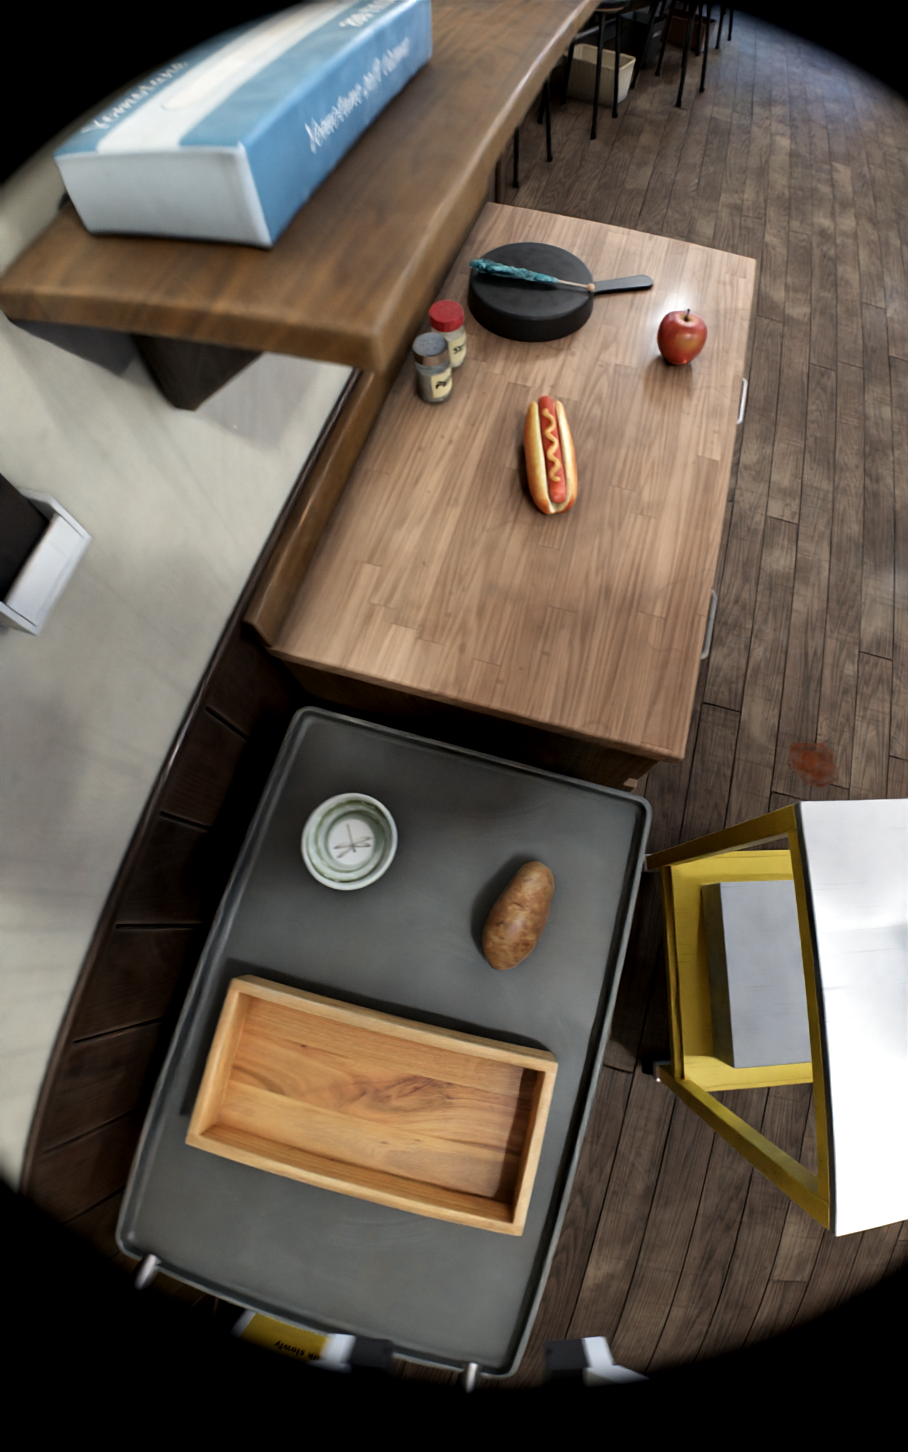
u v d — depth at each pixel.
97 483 0.370
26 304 0.252
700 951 1.133
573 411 0.769
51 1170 0.447
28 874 0.388
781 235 2.250
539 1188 0.529
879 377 1.981
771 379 1.948
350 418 0.680
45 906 0.411
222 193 0.224
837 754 1.505
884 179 2.496
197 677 0.550
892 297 2.149
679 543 0.704
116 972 0.519
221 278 0.243
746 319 0.846
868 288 2.159
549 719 0.625
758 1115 1.216
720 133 2.541
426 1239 0.510
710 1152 1.196
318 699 0.824
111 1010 0.521
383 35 0.259
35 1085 0.422
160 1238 0.494
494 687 0.636
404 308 0.251
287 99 0.217
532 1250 0.509
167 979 0.618
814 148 2.553
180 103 0.218
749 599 1.651
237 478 0.529
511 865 0.634
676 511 0.720
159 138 0.206
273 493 0.598
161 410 0.409
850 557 1.711
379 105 0.285
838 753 1.505
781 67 2.954
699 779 1.473
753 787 1.470
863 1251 1.102
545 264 0.820
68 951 0.446
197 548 0.499
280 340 0.246
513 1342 0.474
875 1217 0.514
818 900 0.626
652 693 0.639
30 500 0.302
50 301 0.248
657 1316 1.064
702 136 2.518
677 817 1.440
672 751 0.617
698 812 1.445
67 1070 0.464
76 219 0.262
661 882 1.203
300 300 0.238
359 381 0.700
